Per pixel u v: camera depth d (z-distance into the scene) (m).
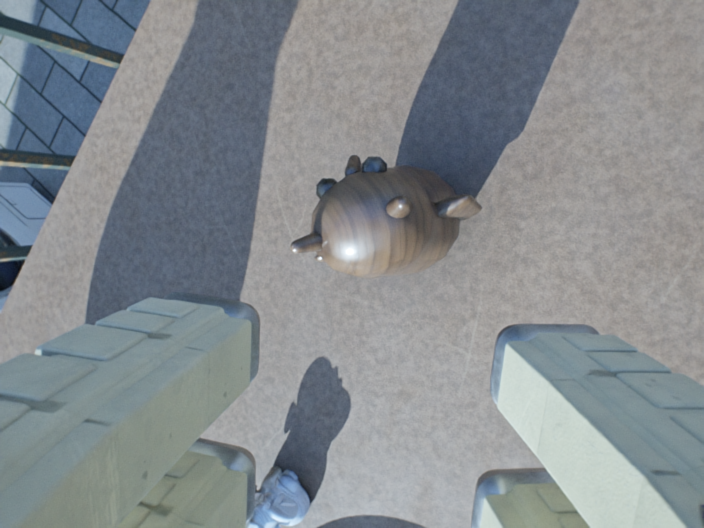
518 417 0.087
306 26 0.336
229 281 0.376
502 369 0.094
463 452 0.322
